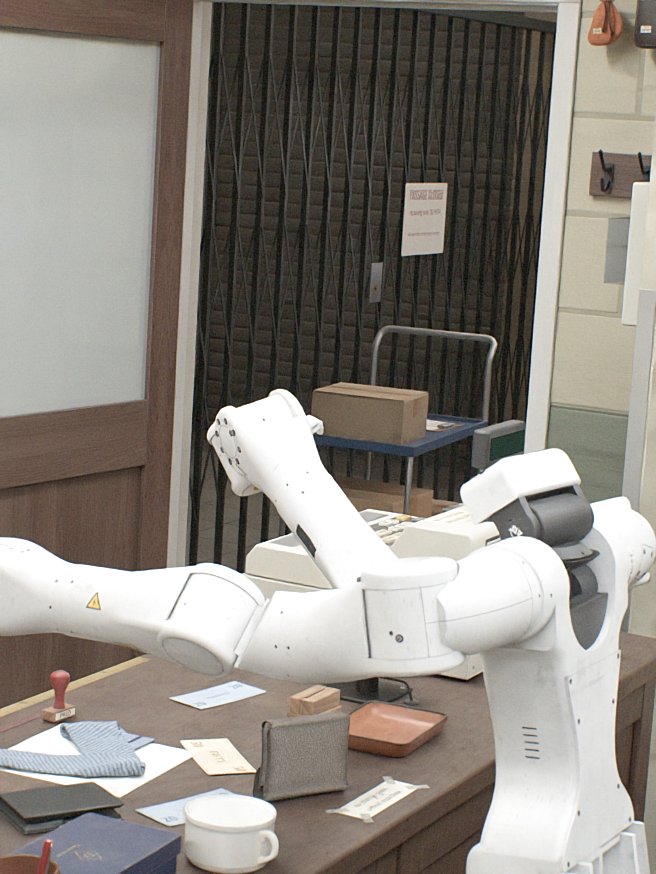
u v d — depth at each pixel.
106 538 5.021
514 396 9.527
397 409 6.755
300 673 1.990
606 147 4.510
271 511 8.824
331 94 7.545
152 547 5.154
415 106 10.028
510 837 2.064
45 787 2.410
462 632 1.892
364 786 2.545
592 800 2.092
